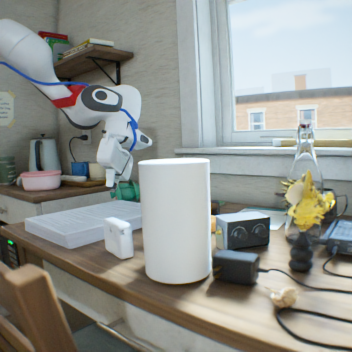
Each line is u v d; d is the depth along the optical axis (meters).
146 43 1.151
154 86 1.156
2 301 0.295
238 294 0.390
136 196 0.949
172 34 1.063
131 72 1.227
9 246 1.253
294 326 0.305
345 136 0.827
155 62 1.136
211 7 1.023
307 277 0.424
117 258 0.534
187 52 1.014
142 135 0.844
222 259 0.423
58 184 1.098
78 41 1.446
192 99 1.031
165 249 0.412
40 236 0.663
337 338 0.273
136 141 0.821
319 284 0.398
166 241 0.410
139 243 0.614
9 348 0.444
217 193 1.043
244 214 0.577
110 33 1.281
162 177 0.397
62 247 0.594
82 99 0.762
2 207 1.176
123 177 0.854
